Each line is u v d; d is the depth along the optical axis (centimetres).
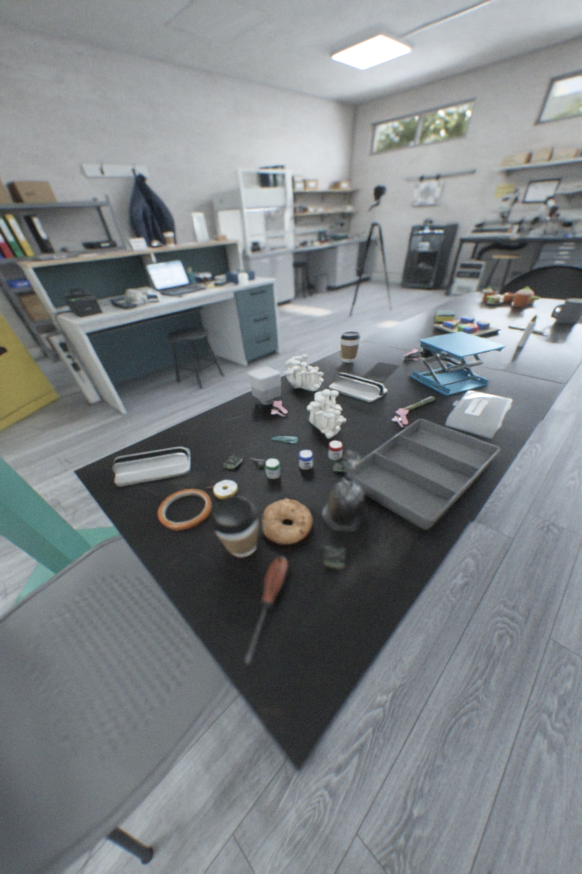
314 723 31.7
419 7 249.1
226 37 270.9
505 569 113.8
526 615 100.8
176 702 52.4
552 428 181.4
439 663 91.6
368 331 345.4
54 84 260.9
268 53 302.9
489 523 130.4
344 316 400.4
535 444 170.5
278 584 41.9
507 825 67.2
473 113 388.2
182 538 51.3
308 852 65.8
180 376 274.0
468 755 76.0
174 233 359.2
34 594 68.1
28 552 97.5
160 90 308.3
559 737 77.6
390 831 67.4
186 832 68.9
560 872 62.1
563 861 63.1
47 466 179.6
